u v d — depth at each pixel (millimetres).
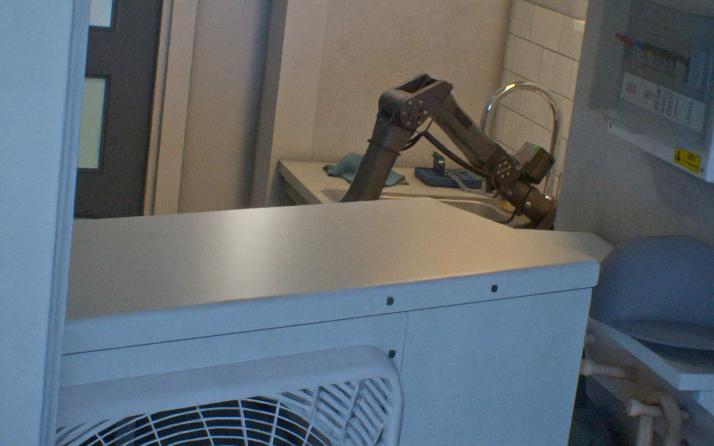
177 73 4421
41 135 1045
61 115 1045
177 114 4450
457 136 3104
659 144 2069
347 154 4243
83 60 1098
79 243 1690
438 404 1774
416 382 1742
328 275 1685
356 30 4338
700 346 1793
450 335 1758
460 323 1763
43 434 1115
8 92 1033
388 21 4356
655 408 2026
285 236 1824
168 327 1506
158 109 4450
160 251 1698
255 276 1648
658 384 2122
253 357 1584
